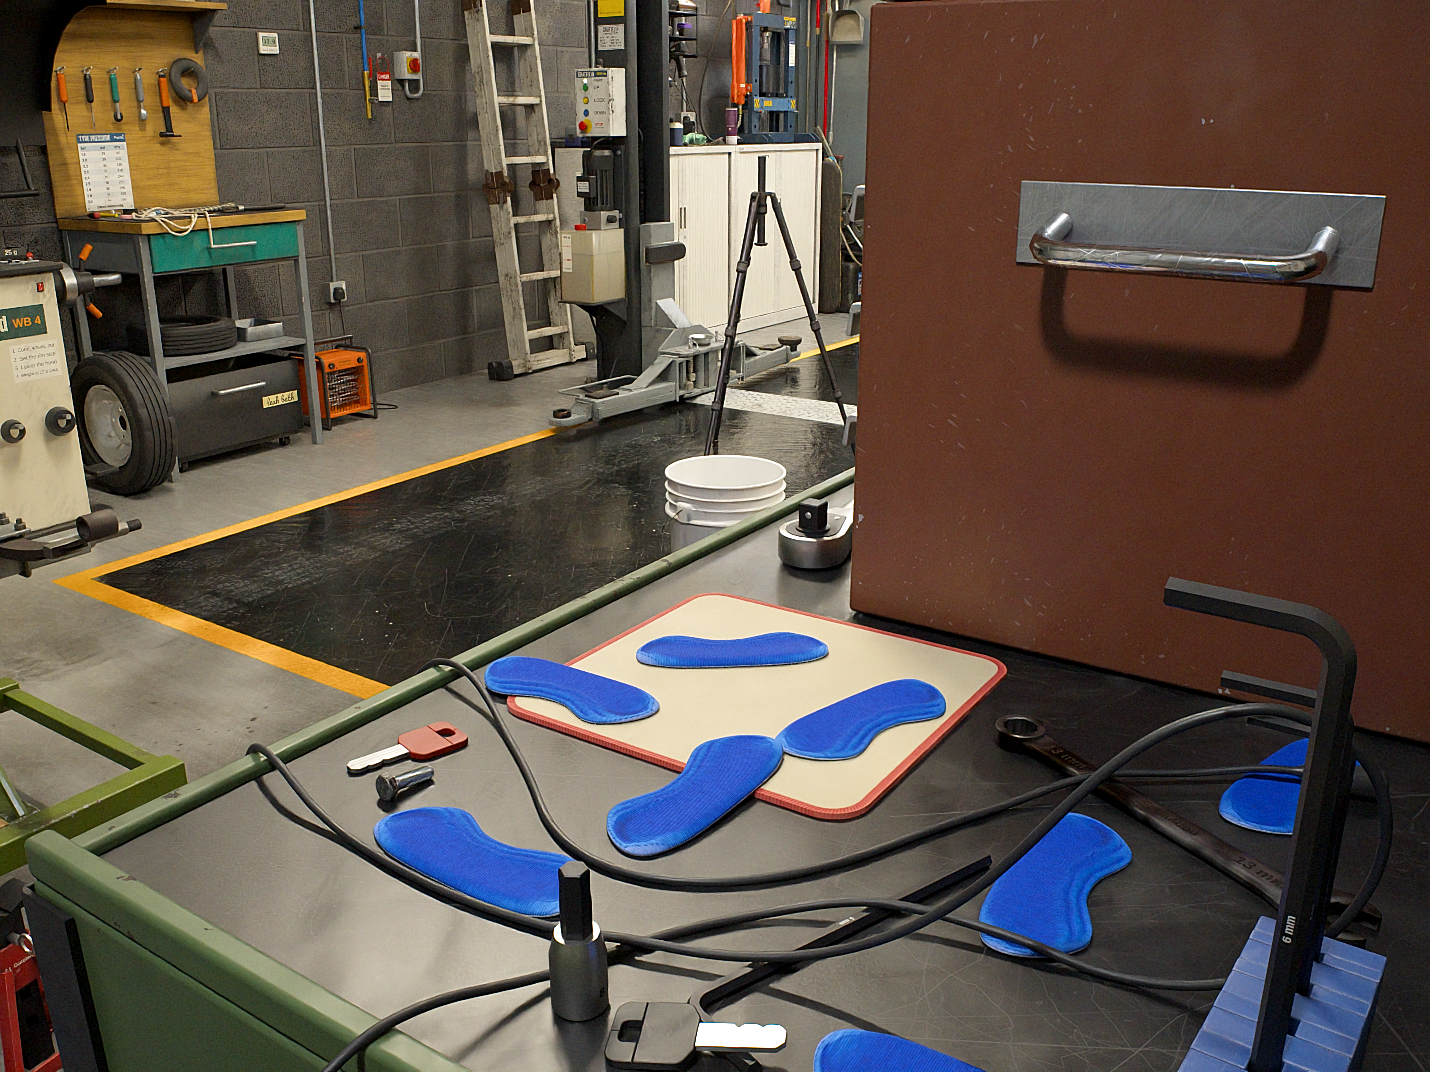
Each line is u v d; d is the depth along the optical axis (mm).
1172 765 510
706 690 574
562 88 6381
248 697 2717
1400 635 513
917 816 474
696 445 4813
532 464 4555
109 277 4050
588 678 577
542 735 537
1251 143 494
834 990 378
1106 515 572
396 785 483
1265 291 507
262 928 407
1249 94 490
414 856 441
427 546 3683
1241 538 540
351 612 3190
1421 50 452
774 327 7534
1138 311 538
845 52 7992
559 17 6263
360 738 534
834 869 441
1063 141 536
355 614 3177
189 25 4585
